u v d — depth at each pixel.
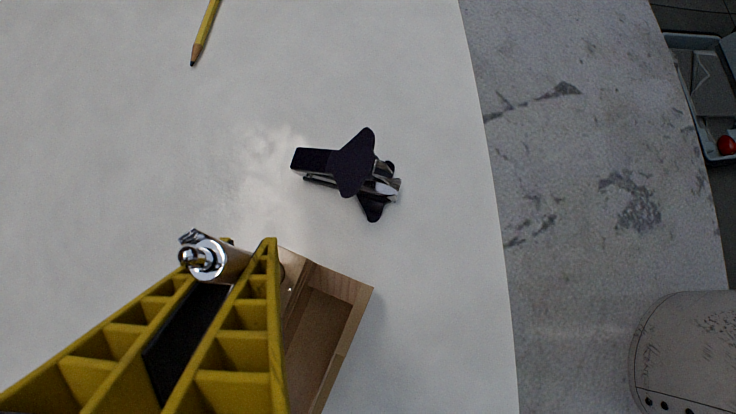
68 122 0.238
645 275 0.230
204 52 0.250
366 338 0.218
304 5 0.259
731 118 1.108
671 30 1.089
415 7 0.261
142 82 0.245
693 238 0.236
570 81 0.255
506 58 0.256
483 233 0.231
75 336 0.210
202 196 0.231
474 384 0.214
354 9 0.260
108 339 0.073
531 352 0.219
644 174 0.244
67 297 0.215
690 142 0.251
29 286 0.214
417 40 0.256
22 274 0.216
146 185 0.231
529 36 0.261
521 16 0.265
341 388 0.212
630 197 0.240
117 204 0.228
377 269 0.225
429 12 0.261
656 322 0.207
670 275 0.230
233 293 0.091
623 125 0.250
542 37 0.262
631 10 0.273
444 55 0.254
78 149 0.234
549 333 0.221
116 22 0.256
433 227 0.231
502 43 0.259
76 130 0.237
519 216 0.235
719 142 1.076
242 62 0.249
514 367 0.216
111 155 0.234
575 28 0.265
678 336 0.181
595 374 0.217
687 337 0.173
